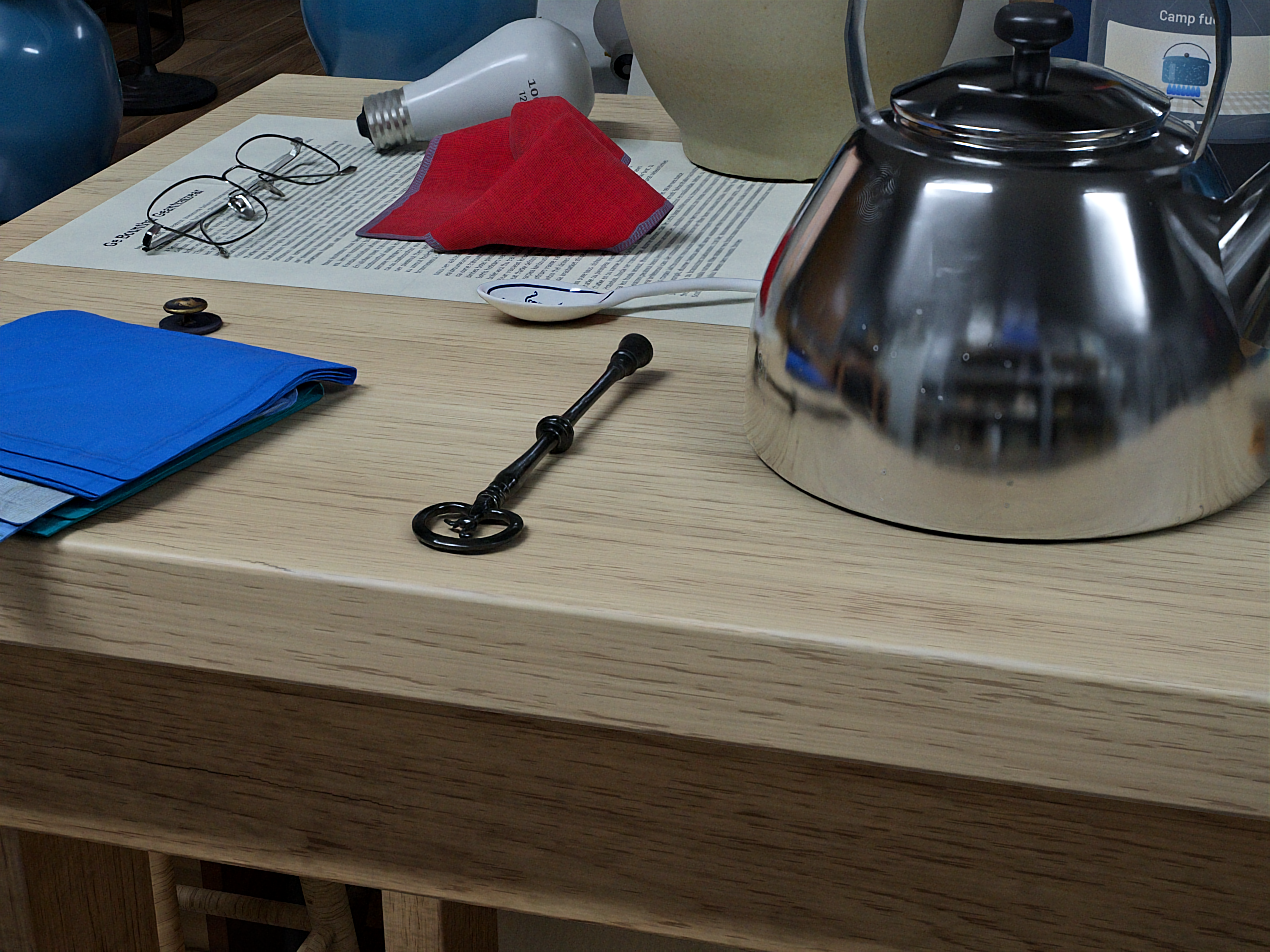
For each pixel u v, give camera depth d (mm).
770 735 593
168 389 708
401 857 684
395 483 670
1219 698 552
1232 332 628
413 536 636
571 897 671
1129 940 622
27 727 706
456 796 668
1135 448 617
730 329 793
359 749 672
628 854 659
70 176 1675
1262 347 640
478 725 656
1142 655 566
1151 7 865
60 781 711
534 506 654
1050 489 619
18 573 644
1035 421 613
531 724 650
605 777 650
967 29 1356
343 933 1597
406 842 681
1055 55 1273
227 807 696
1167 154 632
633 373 754
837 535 634
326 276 851
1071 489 619
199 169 991
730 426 710
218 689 678
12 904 791
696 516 647
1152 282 616
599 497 660
